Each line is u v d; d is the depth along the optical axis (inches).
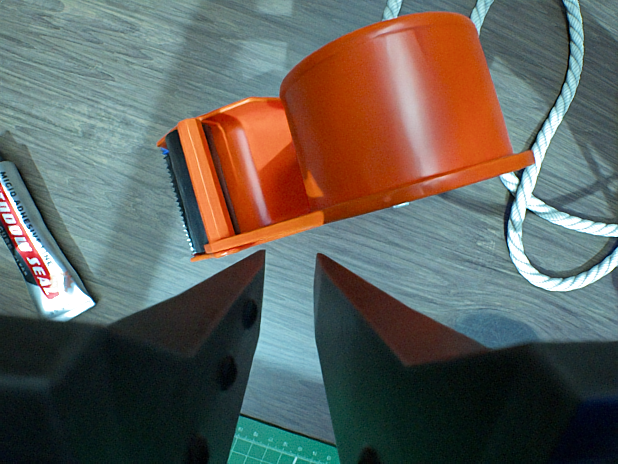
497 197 9.51
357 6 9.02
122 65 8.67
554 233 9.68
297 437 9.29
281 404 9.33
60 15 8.48
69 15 8.50
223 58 8.85
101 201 8.78
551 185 9.61
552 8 9.41
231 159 8.28
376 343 2.15
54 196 8.68
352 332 2.56
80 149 8.68
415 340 2.08
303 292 9.24
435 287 9.49
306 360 9.33
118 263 8.88
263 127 8.40
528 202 8.93
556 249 9.70
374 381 2.17
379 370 2.11
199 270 9.03
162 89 8.77
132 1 8.61
